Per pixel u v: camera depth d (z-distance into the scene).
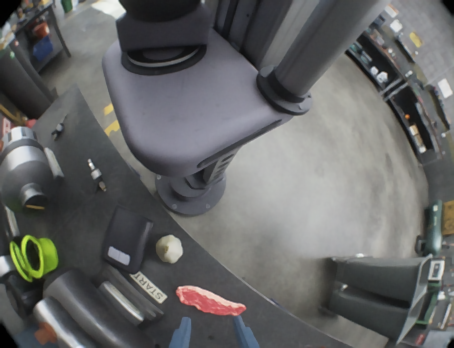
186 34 0.165
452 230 1.070
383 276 0.641
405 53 1.573
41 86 0.659
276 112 0.200
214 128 0.167
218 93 0.180
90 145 0.279
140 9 0.090
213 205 1.063
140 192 0.289
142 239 0.248
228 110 0.177
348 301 0.827
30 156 0.134
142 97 0.156
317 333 0.287
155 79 0.166
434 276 1.054
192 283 0.270
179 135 0.156
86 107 0.292
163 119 0.156
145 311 0.214
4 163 0.083
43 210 0.167
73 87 0.290
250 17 0.158
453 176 1.724
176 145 0.153
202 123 0.165
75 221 0.234
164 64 0.165
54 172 0.215
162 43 0.167
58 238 0.209
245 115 0.181
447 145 1.681
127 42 0.145
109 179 0.277
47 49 0.713
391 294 0.518
